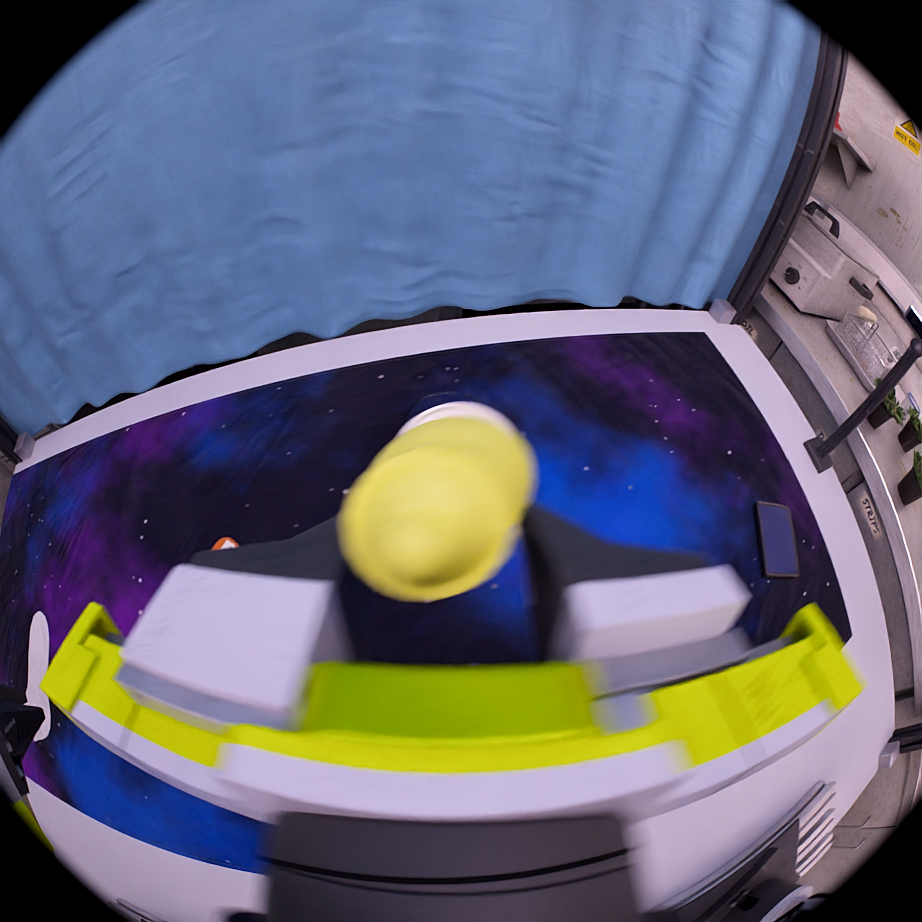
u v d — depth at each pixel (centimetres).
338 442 41.2
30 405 34.6
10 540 28.3
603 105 28.1
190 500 36.4
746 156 32.0
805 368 50.8
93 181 16.9
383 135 29.0
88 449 38.5
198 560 7.2
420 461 6.2
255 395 44.1
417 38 18.7
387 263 43.9
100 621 5.8
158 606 5.5
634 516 38.6
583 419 44.6
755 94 20.8
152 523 34.4
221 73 15.4
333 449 40.7
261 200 31.6
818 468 43.1
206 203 27.8
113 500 35.1
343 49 18.4
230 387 44.8
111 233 24.0
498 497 6.2
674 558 7.8
